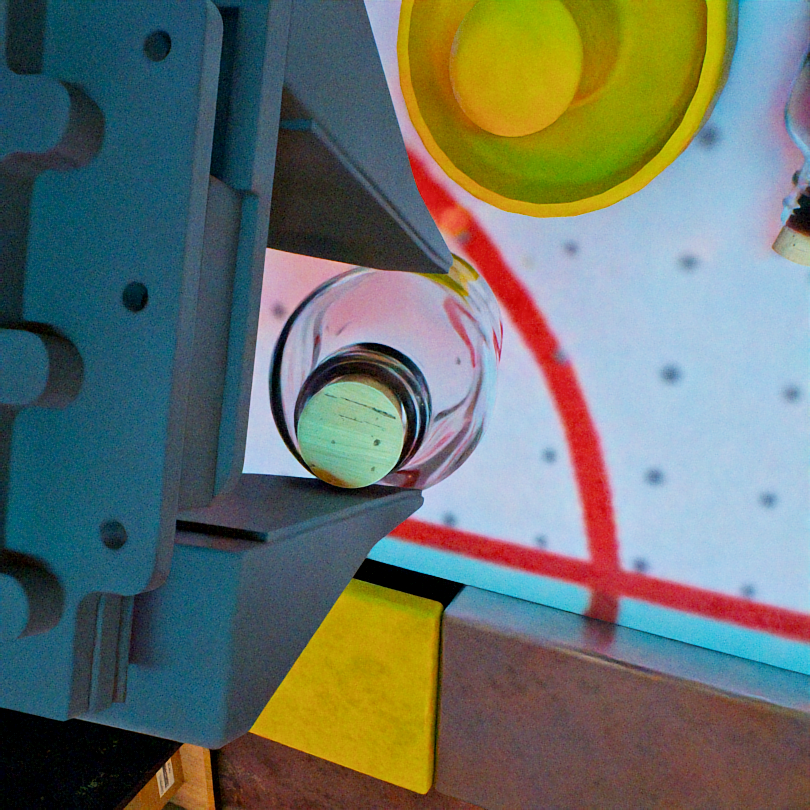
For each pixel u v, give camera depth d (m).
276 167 0.128
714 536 0.379
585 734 0.420
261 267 0.105
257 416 0.455
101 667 0.101
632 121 0.322
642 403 0.369
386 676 0.452
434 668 0.441
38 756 1.632
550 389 0.384
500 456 0.406
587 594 0.416
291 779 1.784
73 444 0.095
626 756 0.415
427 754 0.463
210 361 0.101
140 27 0.090
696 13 0.300
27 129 0.089
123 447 0.094
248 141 0.100
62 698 0.098
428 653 0.436
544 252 0.362
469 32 0.284
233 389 0.104
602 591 0.412
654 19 0.306
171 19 0.089
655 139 0.320
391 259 0.169
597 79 0.311
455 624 0.426
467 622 0.424
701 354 0.352
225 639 0.111
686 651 0.400
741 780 0.394
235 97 0.100
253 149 0.100
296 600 0.128
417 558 0.448
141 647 0.115
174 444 0.093
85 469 0.095
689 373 0.356
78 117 0.088
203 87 0.089
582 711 0.415
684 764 0.403
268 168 0.103
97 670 0.100
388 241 0.157
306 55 0.108
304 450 0.157
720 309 0.342
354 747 0.482
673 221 0.337
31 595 0.092
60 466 0.096
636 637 0.408
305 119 0.113
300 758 1.748
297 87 0.107
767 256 0.328
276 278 0.419
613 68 0.316
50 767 1.611
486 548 0.429
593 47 0.296
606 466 0.387
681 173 0.329
